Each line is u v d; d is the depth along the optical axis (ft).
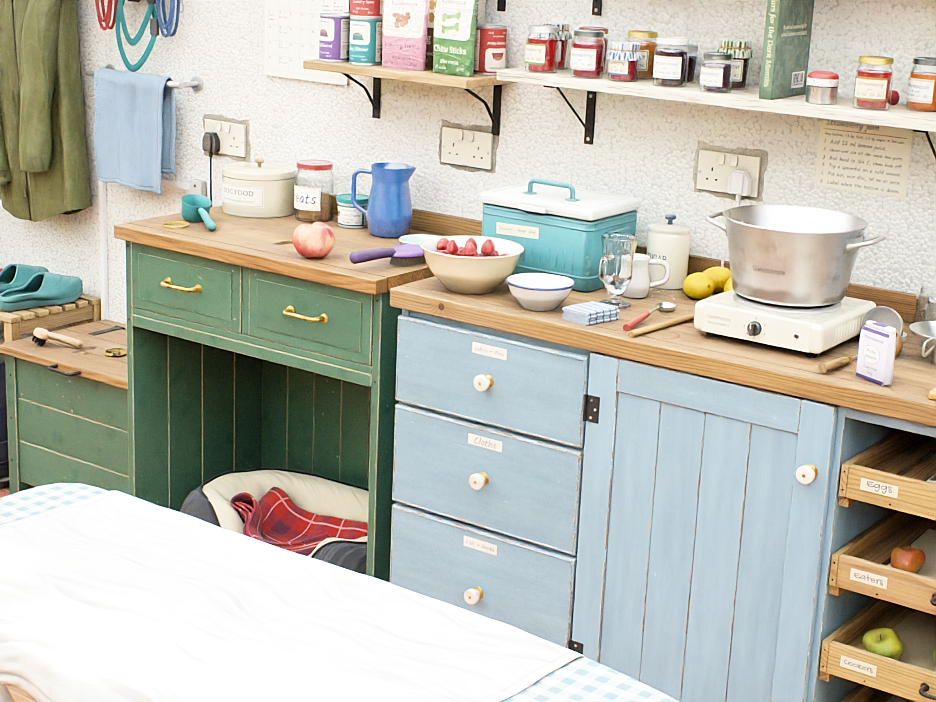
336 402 14.292
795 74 10.948
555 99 12.447
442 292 11.330
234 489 14.021
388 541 12.386
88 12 15.231
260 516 13.621
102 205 15.552
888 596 9.720
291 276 12.065
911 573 9.636
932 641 10.411
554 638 11.166
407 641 5.897
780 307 10.235
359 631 5.960
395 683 5.581
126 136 14.799
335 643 5.857
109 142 14.938
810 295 10.141
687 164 11.899
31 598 6.113
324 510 13.931
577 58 11.471
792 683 10.144
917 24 10.714
